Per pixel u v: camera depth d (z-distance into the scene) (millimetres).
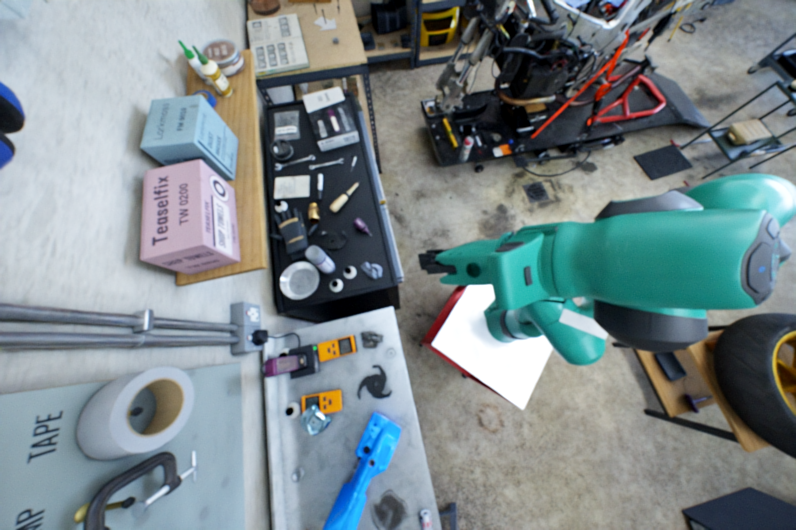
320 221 1015
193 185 501
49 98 395
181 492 430
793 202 330
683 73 2561
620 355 1675
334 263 958
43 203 360
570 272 236
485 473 1457
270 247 1054
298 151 1126
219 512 494
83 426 315
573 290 245
